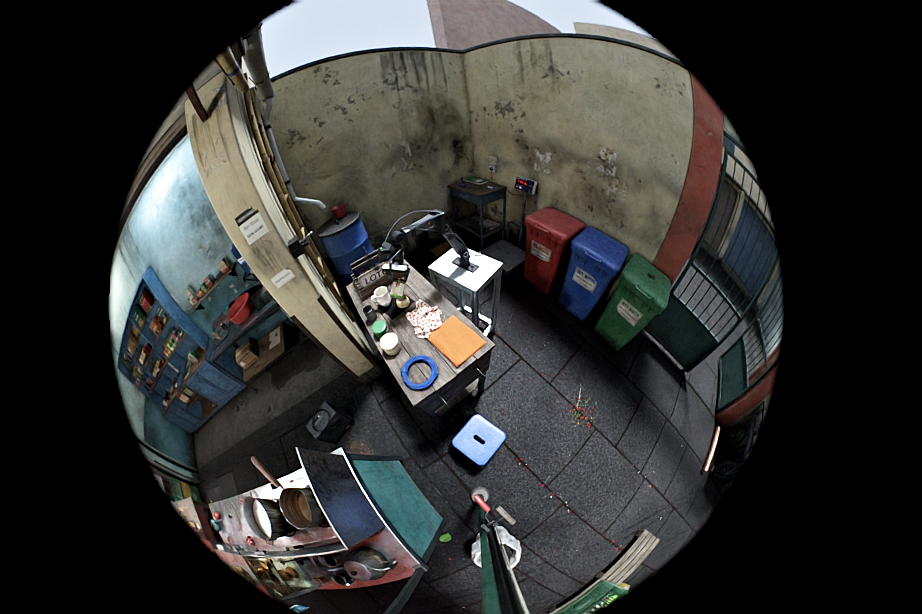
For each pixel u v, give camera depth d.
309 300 0.992
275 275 0.784
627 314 1.297
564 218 1.662
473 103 1.751
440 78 1.402
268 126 0.764
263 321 1.906
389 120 1.538
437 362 0.983
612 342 1.583
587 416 1.301
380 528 0.424
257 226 0.603
